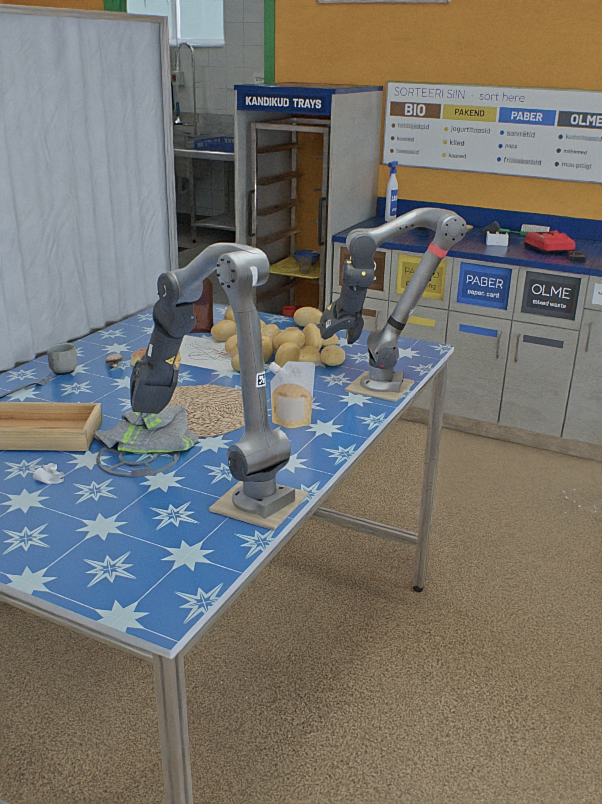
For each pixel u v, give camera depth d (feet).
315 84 12.794
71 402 6.347
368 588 8.970
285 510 4.869
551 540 9.929
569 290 11.063
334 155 11.775
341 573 9.220
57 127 6.937
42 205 6.974
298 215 14.603
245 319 4.481
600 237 12.314
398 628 8.349
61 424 5.894
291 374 5.863
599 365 11.204
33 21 6.447
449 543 9.830
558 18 11.500
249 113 12.505
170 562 4.396
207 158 23.307
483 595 8.888
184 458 5.519
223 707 7.281
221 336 7.623
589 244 12.107
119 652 7.917
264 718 7.170
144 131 8.053
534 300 11.337
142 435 5.615
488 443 12.394
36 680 7.526
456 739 6.984
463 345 12.016
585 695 7.492
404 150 13.225
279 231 13.825
